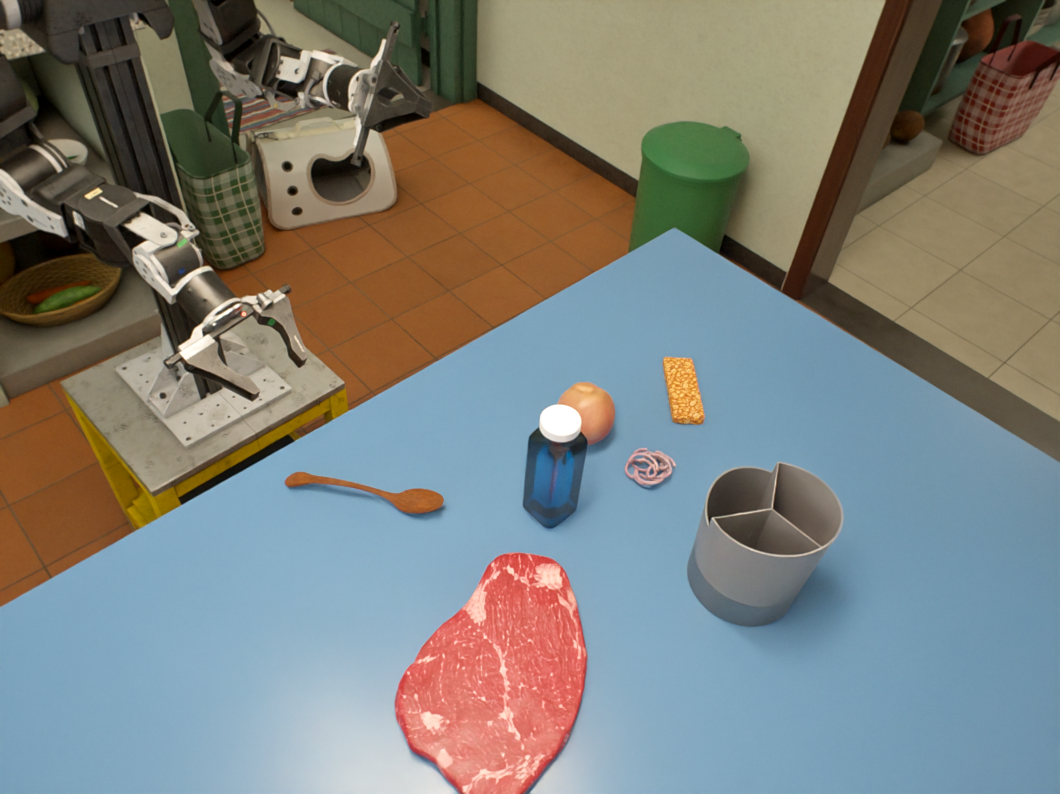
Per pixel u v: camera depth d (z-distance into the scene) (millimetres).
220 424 1397
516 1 2827
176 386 1439
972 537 1049
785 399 1193
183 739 814
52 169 1035
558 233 2656
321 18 3510
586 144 2891
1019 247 2788
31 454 1920
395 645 895
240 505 1003
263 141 2454
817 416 1175
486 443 1097
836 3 2013
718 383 1206
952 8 2837
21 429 1967
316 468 1049
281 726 829
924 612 970
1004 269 2695
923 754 856
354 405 2094
